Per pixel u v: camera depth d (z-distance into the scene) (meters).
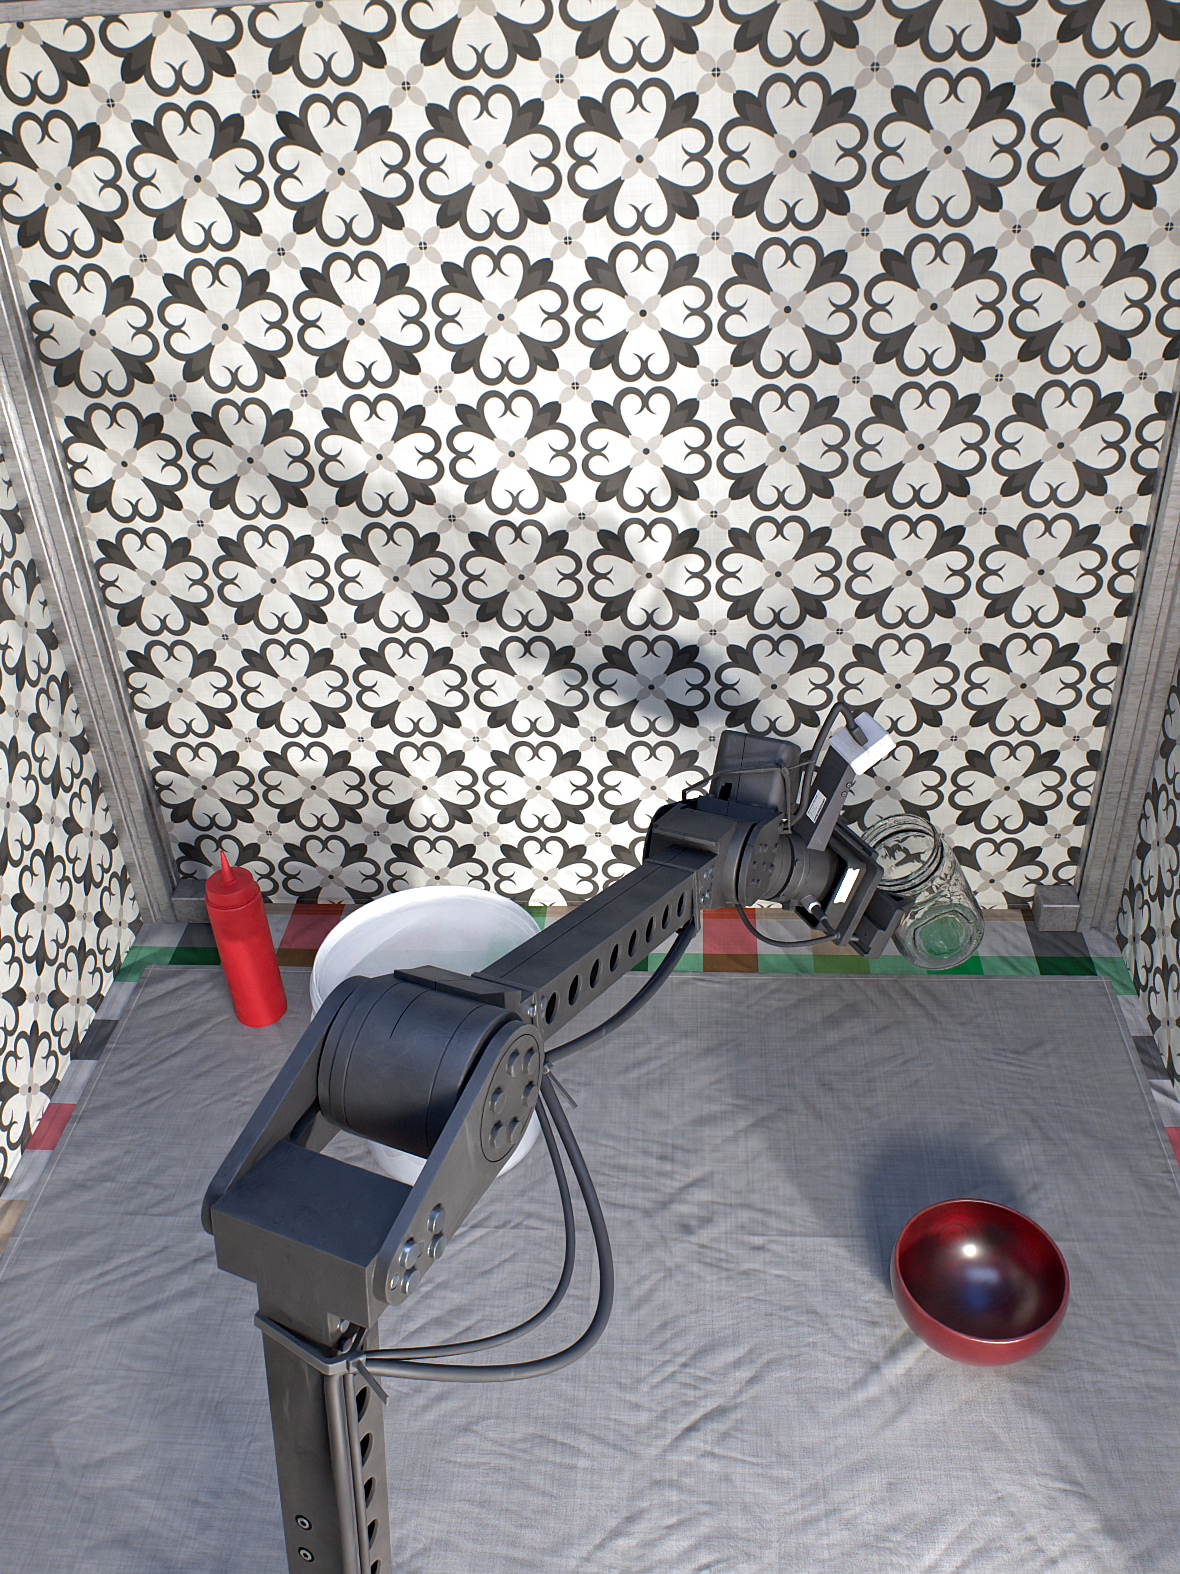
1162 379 1.105
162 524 1.246
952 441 1.149
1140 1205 1.107
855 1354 1.008
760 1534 0.898
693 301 1.097
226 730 1.375
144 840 1.415
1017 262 1.061
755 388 1.135
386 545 1.243
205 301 1.124
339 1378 0.485
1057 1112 1.196
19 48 1.019
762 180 1.040
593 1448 0.956
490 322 1.119
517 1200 1.145
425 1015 0.535
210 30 1.004
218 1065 1.295
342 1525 0.503
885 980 1.352
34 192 1.081
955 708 1.300
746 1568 0.880
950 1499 0.911
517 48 0.998
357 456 1.195
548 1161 1.179
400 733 1.362
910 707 1.303
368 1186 0.500
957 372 1.115
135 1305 1.072
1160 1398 0.964
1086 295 1.071
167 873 1.455
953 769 1.340
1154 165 1.012
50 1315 1.067
